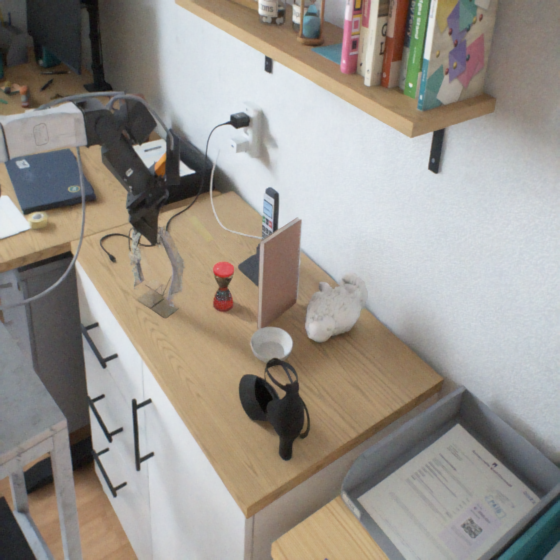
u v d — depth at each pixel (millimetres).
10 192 1944
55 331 1998
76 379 2113
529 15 1076
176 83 2221
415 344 1477
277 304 1503
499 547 1020
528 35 1085
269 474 1163
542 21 1059
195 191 2000
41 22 2516
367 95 1121
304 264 1707
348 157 1539
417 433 1253
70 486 1334
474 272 1288
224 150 2036
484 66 1143
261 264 1412
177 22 2124
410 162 1373
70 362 2074
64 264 1936
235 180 2017
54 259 1919
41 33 2535
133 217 1359
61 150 2145
